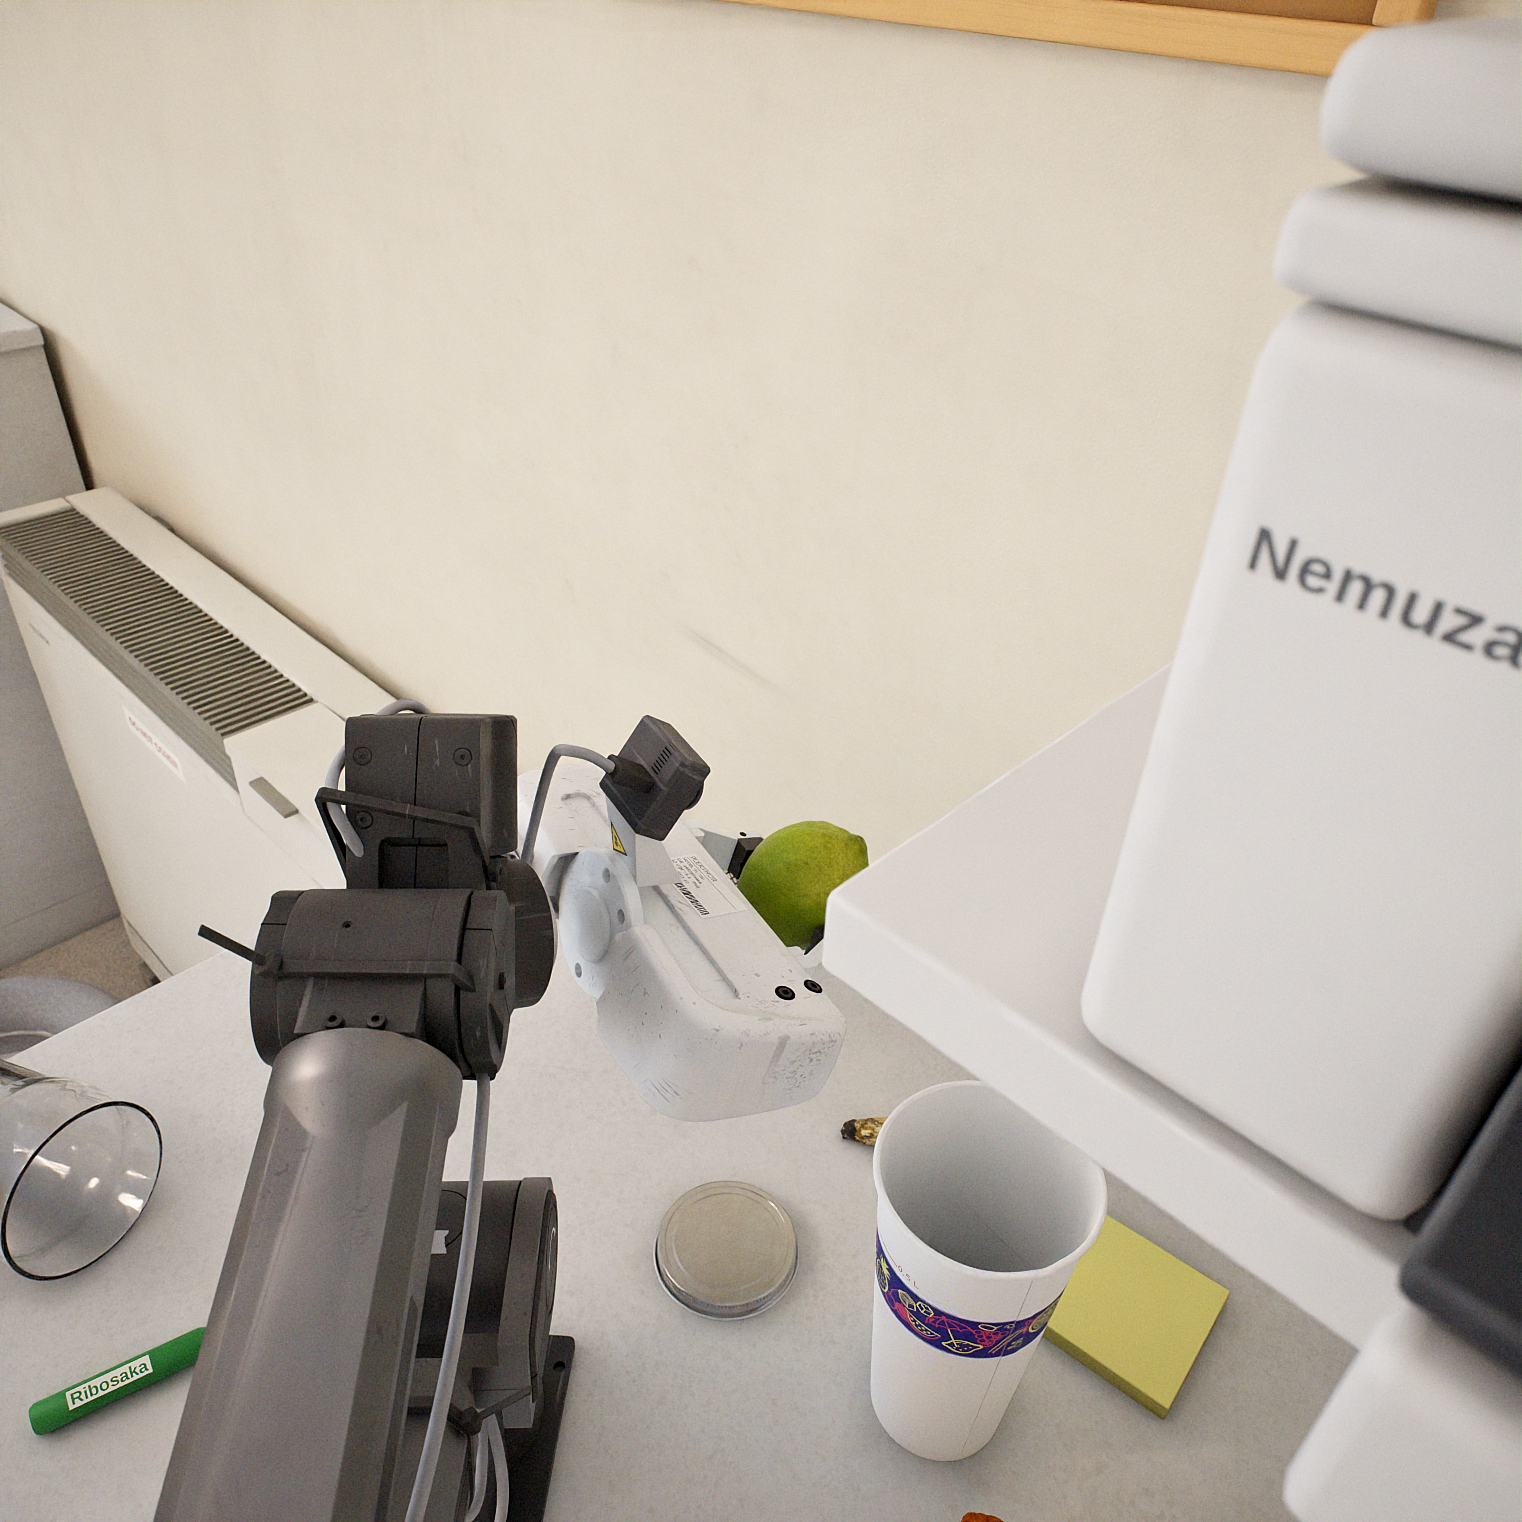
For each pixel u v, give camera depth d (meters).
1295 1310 0.611
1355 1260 0.190
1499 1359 0.121
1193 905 0.188
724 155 0.609
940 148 0.523
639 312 0.699
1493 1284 0.122
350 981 0.360
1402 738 0.154
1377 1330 0.130
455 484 0.922
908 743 0.682
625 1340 0.584
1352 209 0.136
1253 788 0.172
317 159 0.879
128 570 1.287
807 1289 0.609
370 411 0.971
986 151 0.508
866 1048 0.738
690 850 0.546
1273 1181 0.198
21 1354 0.566
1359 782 0.161
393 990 0.359
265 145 0.924
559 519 0.841
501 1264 0.454
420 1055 0.349
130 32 1.007
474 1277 0.452
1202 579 0.167
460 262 0.805
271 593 1.277
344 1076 0.336
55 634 1.327
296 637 1.182
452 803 0.422
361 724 0.420
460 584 0.978
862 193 0.560
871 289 0.577
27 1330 0.576
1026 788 0.283
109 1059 0.708
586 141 0.675
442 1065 0.355
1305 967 0.178
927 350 0.568
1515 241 0.126
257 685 1.119
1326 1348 0.595
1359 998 0.173
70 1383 0.556
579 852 0.516
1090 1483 0.540
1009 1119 0.512
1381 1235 0.190
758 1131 0.685
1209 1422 0.564
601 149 0.669
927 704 0.659
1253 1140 0.199
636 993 0.463
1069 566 0.560
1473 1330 0.121
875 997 0.253
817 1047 0.461
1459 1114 0.172
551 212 0.720
